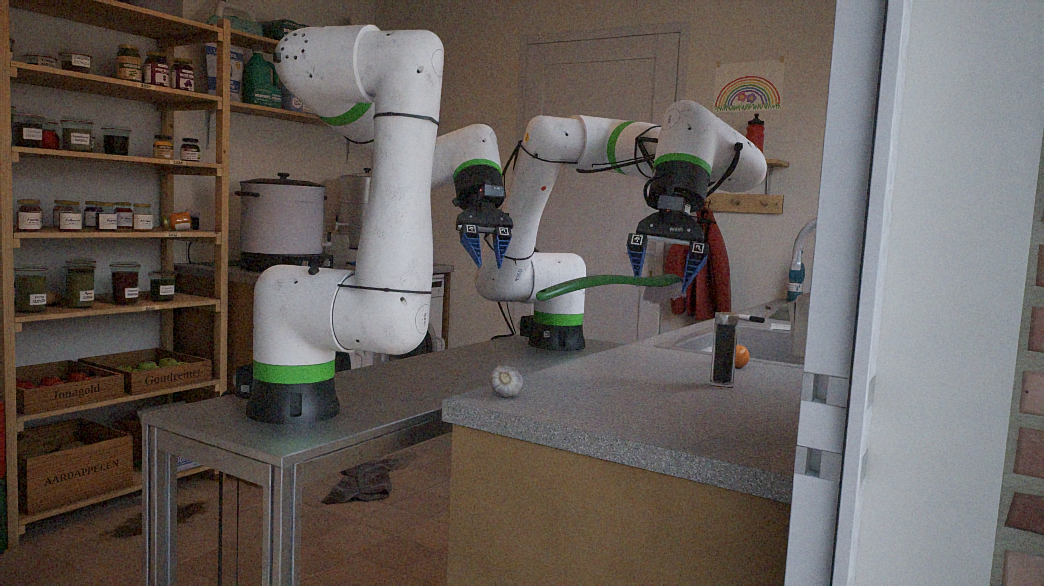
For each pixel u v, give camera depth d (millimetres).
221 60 3116
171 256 3413
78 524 2818
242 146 3746
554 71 3819
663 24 3505
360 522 2958
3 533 2550
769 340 2339
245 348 3239
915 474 853
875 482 875
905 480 859
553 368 1624
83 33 3064
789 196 3256
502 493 1270
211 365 3221
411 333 1209
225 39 3110
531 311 3968
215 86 3403
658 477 1120
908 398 852
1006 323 798
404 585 2490
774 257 3305
